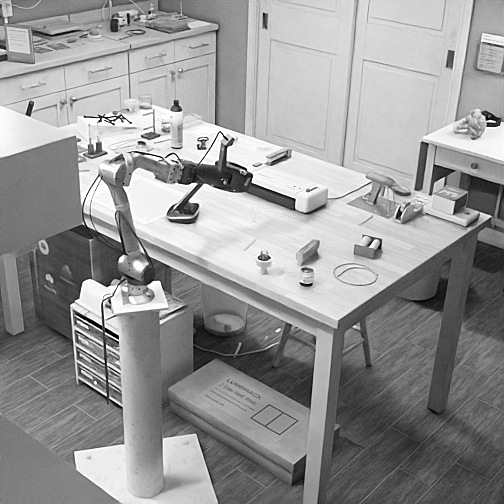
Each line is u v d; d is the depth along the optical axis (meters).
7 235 0.723
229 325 3.941
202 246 2.776
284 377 3.652
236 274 2.622
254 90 5.684
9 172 0.702
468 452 3.254
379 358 3.803
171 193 3.151
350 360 3.782
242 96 5.777
